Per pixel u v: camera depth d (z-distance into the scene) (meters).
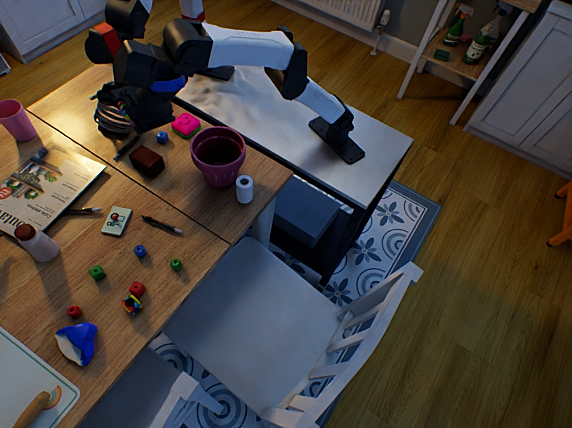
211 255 0.932
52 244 0.881
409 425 1.448
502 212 1.993
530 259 1.861
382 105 2.341
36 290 0.855
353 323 0.975
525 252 1.879
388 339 1.609
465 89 2.480
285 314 1.168
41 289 0.857
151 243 0.936
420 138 2.222
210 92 1.210
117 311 0.845
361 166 1.100
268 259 1.258
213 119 1.163
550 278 1.816
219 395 1.449
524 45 1.757
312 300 1.197
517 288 1.776
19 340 0.799
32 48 2.255
